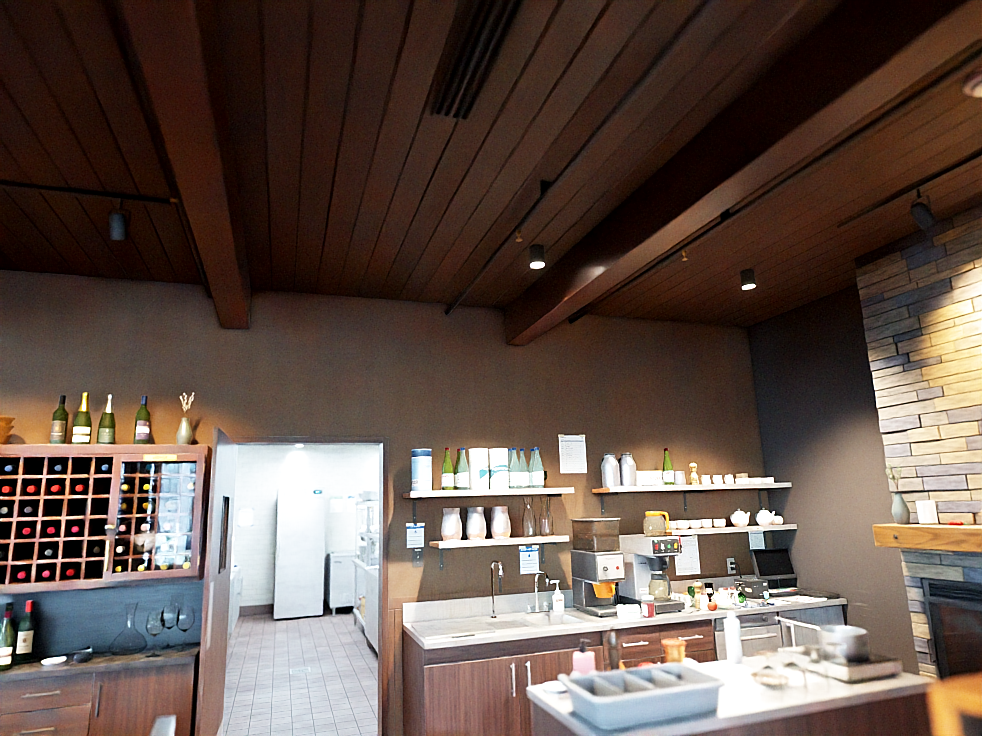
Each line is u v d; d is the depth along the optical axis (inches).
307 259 142.46
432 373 171.26
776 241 140.70
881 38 67.77
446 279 157.79
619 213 120.59
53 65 78.94
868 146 103.29
